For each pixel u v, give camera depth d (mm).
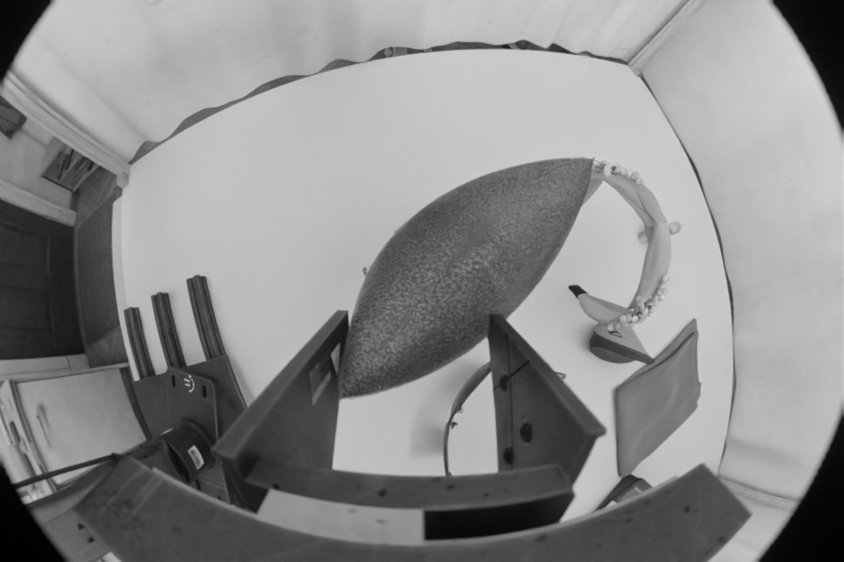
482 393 293
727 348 349
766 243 241
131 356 253
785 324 189
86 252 984
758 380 264
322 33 269
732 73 167
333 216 302
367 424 277
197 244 283
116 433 637
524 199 110
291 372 57
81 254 975
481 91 345
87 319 938
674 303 337
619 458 288
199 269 279
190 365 240
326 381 77
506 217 109
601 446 296
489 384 295
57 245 791
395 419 281
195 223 285
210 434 223
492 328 103
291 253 293
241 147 303
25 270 452
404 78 336
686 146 393
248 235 291
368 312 99
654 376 300
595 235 332
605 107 373
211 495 208
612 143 361
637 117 384
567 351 308
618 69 405
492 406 292
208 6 145
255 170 301
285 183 302
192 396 226
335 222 302
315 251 296
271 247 292
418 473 274
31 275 509
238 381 269
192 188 290
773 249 221
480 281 104
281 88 319
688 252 356
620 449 287
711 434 321
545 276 317
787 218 169
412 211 311
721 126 271
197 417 224
